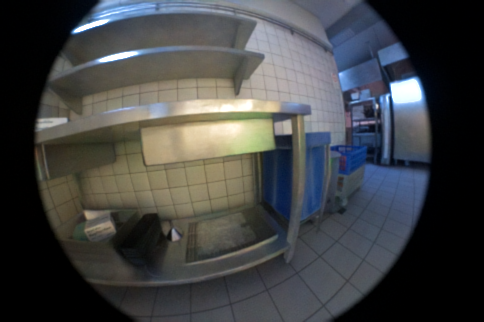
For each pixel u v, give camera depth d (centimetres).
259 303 27.6
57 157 18.7
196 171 79.3
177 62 51.9
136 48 54.9
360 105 184.6
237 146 39.2
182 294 31.5
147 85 64.3
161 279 28.0
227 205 88.0
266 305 26.2
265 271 43.8
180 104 24.3
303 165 39.8
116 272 24.6
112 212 50.0
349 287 21.4
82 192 47.5
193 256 42.0
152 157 31.5
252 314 23.3
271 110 31.1
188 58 50.6
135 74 50.7
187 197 78.4
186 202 78.4
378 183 89.1
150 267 32.3
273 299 28.3
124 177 63.8
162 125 31.8
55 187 30.7
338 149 120.6
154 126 31.1
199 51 46.7
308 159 52.8
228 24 53.7
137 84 61.4
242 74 65.1
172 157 33.4
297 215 41.8
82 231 26.6
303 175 40.3
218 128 36.9
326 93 117.2
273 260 49.8
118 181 62.3
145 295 26.6
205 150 36.2
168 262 36.9
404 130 93.6
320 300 21.9
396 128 106.9
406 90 77.9
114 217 50.0
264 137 42.0
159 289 31.7
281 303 25.8
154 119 23.5
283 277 38.2
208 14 44.4
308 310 19.8
